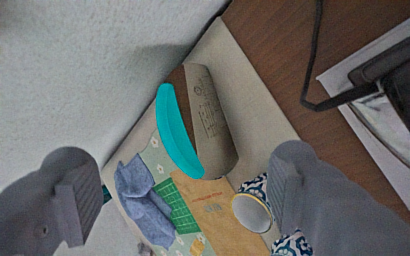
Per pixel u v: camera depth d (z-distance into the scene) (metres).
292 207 0.108
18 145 0.370
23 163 0.447
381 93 0.185
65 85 0.294
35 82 0.258
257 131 0.349
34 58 0.226
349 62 0.237
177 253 0.702
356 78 0.196
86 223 0.110
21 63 0.223
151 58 0.357
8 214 0.080
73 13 0.204
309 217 0.098
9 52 0.204
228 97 0.363
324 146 0.299
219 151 0.352
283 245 0.314
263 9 0.290
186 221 0.587
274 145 0.337
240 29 0.321
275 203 0.126
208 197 0.484
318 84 0.277
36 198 0.090
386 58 0.131
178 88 0.308
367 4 0.223
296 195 0.106
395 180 0.246
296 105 0.305
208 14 0.333
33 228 0.083
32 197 0.090
